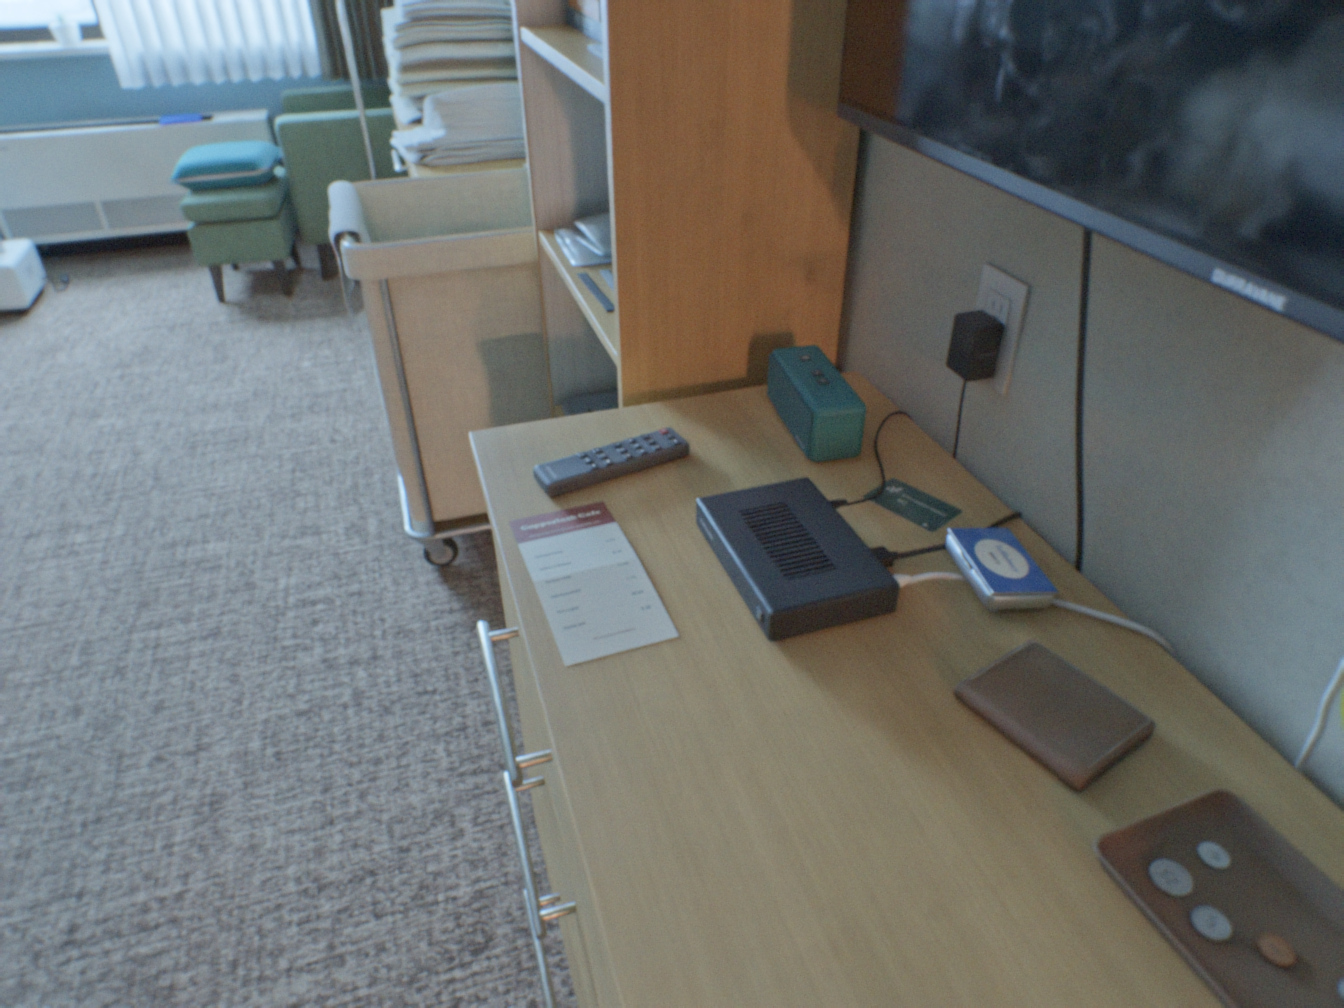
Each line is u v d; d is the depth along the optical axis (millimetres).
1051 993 515
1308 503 619
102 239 3866
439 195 2023
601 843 598
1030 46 590
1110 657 735
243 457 2509
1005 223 869
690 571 833
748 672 726
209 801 1566
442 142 2487
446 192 2024
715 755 657
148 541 2191
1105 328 769
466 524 2034
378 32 3596
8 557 2145
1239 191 465
